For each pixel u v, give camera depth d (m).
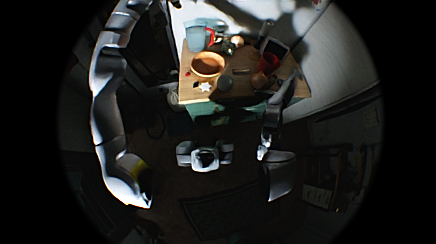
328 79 0.381
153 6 0.089
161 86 0.976
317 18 0.216
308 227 0.772
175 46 0.548
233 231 0.938
